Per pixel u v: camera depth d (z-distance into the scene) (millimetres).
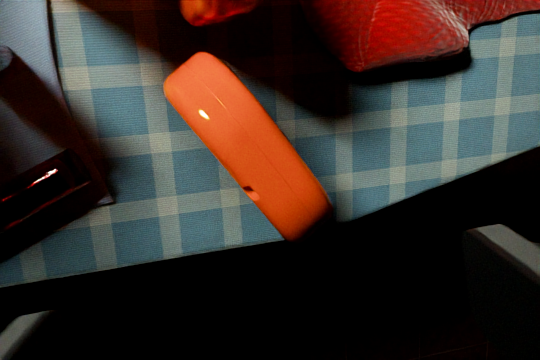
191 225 344
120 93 310
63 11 291
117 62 306
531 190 1533
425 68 362
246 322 1383
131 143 320
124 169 322
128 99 312
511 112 391
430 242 1482
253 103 244
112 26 300
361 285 1456
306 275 1398
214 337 1368
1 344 89
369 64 327
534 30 378
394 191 381
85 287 1237
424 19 325
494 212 1516
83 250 328
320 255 1395
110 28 300
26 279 324
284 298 1397
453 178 394
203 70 251
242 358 1408
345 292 1449
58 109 302
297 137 349
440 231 1482
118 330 1288
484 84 378
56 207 316
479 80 376
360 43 339
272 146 248
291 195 258
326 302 1440
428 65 362
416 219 1449
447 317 1569
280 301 1396
